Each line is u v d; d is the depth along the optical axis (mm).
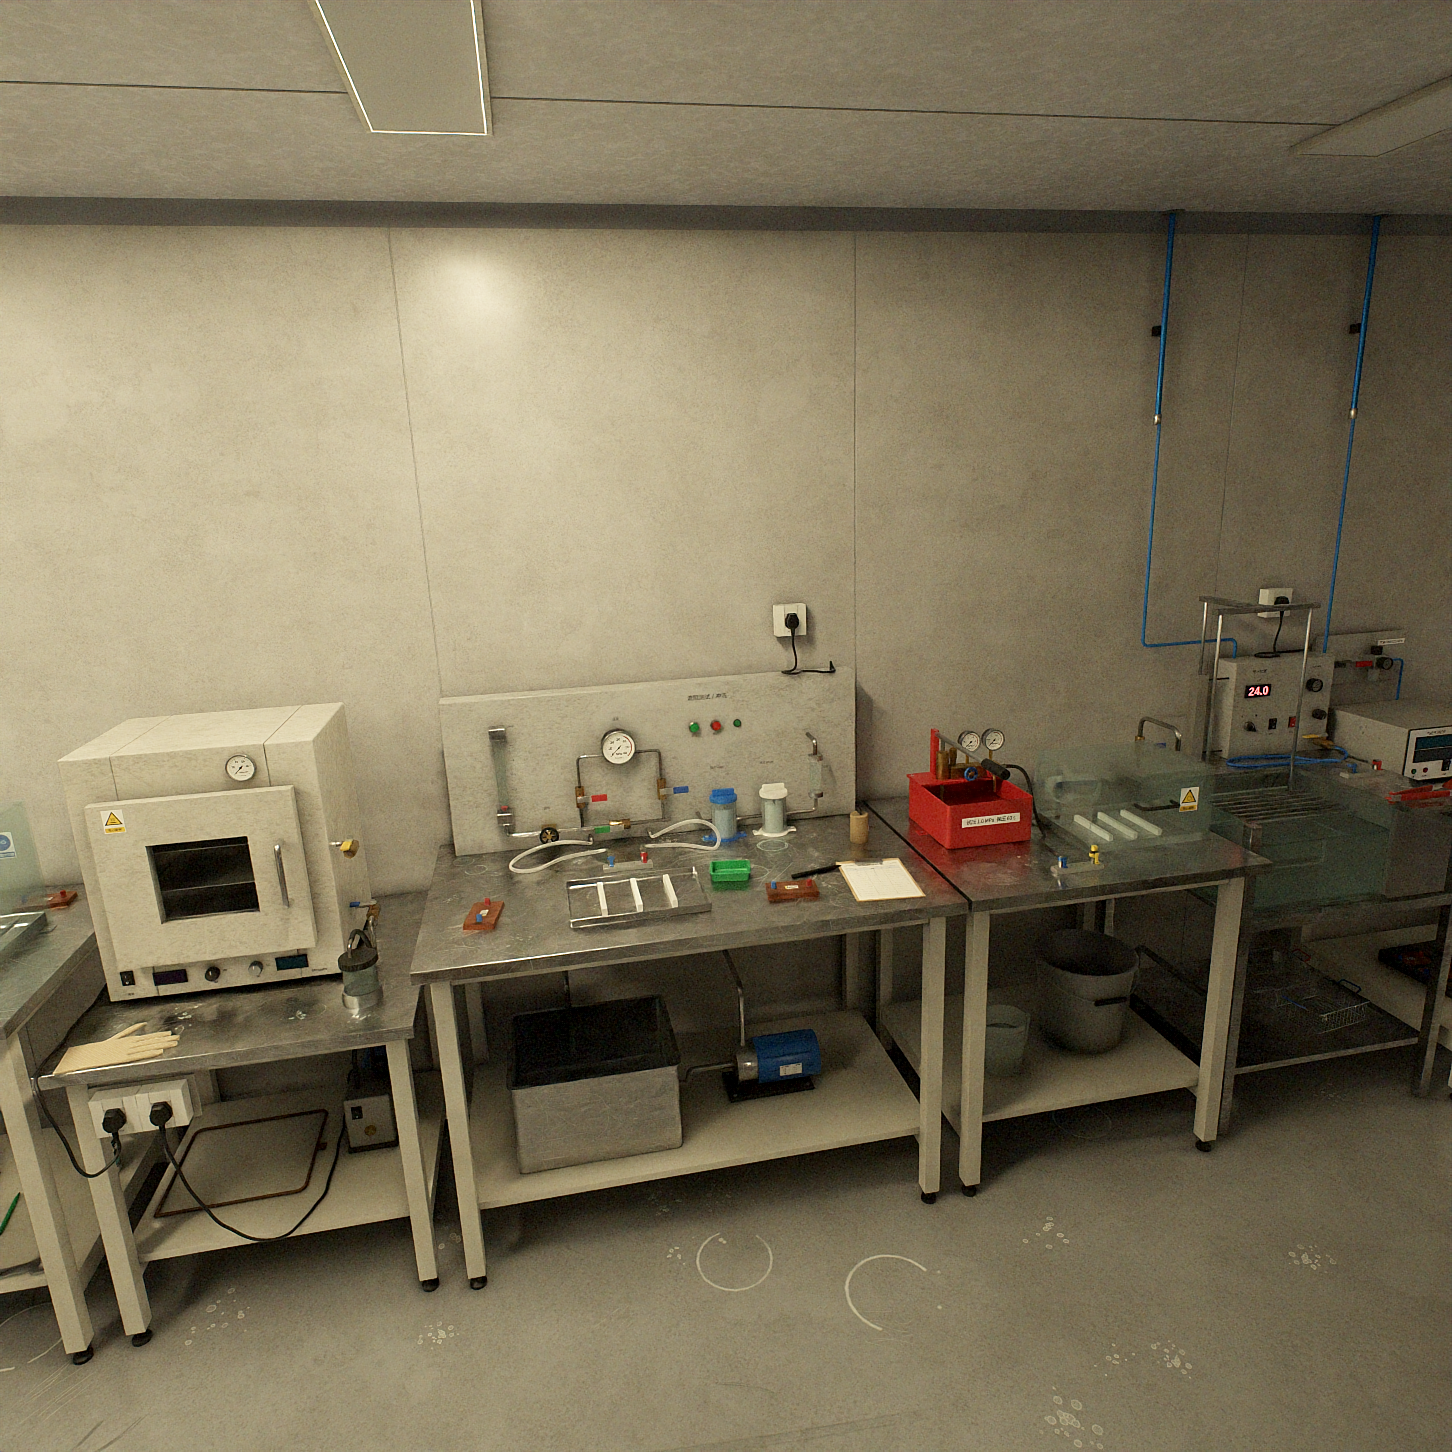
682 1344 2017
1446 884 2551
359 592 2404
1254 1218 2290
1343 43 1543
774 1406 1874
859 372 2517
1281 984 2971
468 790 2470
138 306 2162
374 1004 2043
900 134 1876
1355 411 2779
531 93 1610
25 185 1966
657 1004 2565
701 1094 2521
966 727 2831
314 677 2432
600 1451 1801
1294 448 2822
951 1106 2434
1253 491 2830
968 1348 1981
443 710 2407
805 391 2501
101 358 2172
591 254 2321
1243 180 2280
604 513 2475
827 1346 1999
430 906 2210
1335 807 2541
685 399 2446
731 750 2586
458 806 2475
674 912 2109
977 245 2498
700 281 2385
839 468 2568
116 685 2345
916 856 2385
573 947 1986
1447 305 2807
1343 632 3012
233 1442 1847
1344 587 2972
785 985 2922
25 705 2315
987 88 1667
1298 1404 1836
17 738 2329
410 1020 1975
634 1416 1866
